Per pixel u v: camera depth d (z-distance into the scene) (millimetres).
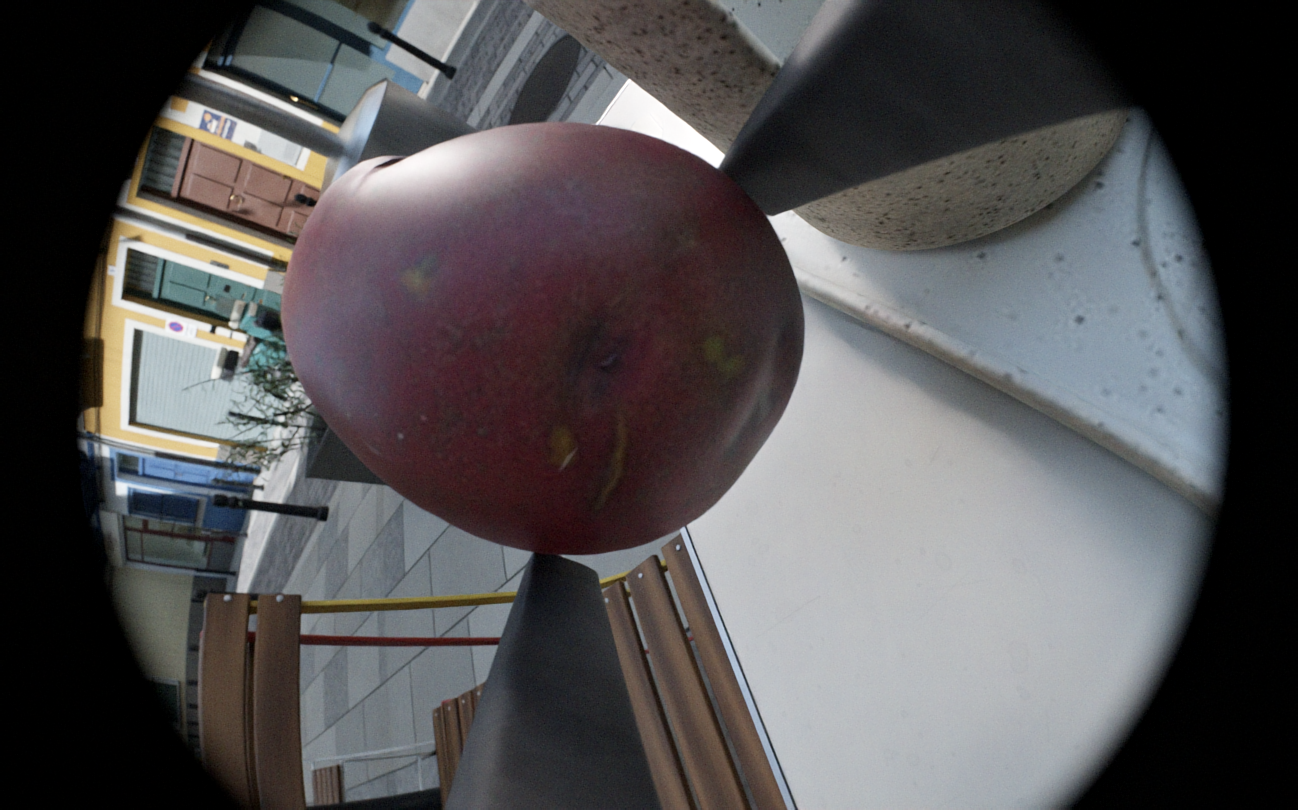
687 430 64
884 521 130
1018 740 96
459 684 1727
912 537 124
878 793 113
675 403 61
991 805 95
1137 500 91
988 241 118
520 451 60
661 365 60
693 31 71
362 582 2785
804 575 143
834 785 121
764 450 162
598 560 1334
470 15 4675
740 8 140
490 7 4075
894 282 134
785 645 142
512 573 1626
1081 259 102
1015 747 96
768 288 68
